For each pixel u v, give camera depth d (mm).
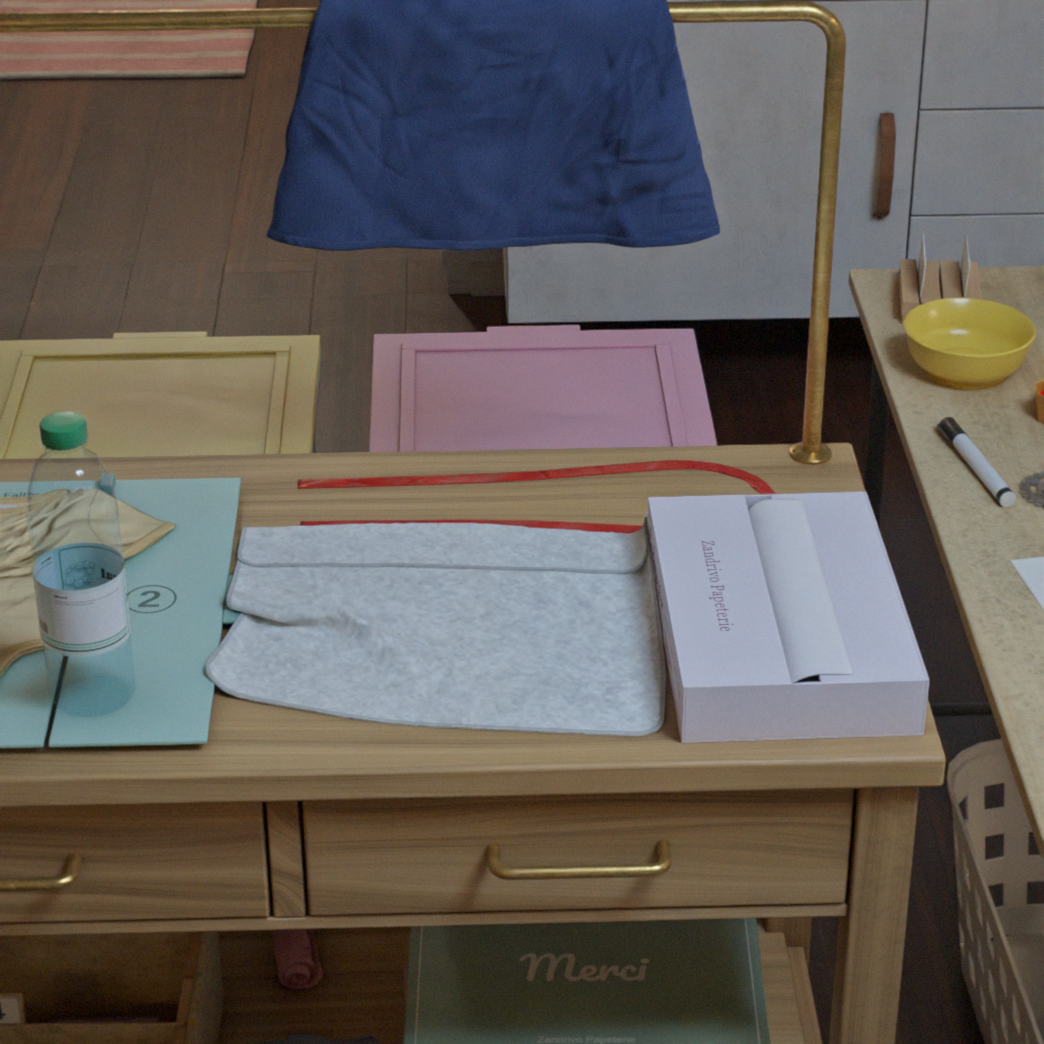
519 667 1930
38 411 2521
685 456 2221
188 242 4449
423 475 2193
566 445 2456
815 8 2007
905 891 1910
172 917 1905
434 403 2533
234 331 4143
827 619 1898
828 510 2040
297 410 2521
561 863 1890
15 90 5094
